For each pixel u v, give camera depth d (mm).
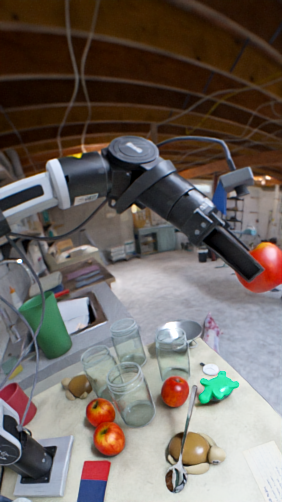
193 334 595
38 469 342
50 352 547
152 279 3412
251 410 487
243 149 1697
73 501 354
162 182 135
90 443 428
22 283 1007
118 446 386
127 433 445
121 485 380
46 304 434
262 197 4954
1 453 249
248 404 497
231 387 469
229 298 2821
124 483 382
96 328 669
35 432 438
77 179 102
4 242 593
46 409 480
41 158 943
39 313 433
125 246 4519
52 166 80
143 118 759
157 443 433
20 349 628
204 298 2799
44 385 593
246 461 416
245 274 210
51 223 2346
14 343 662
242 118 857
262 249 193
